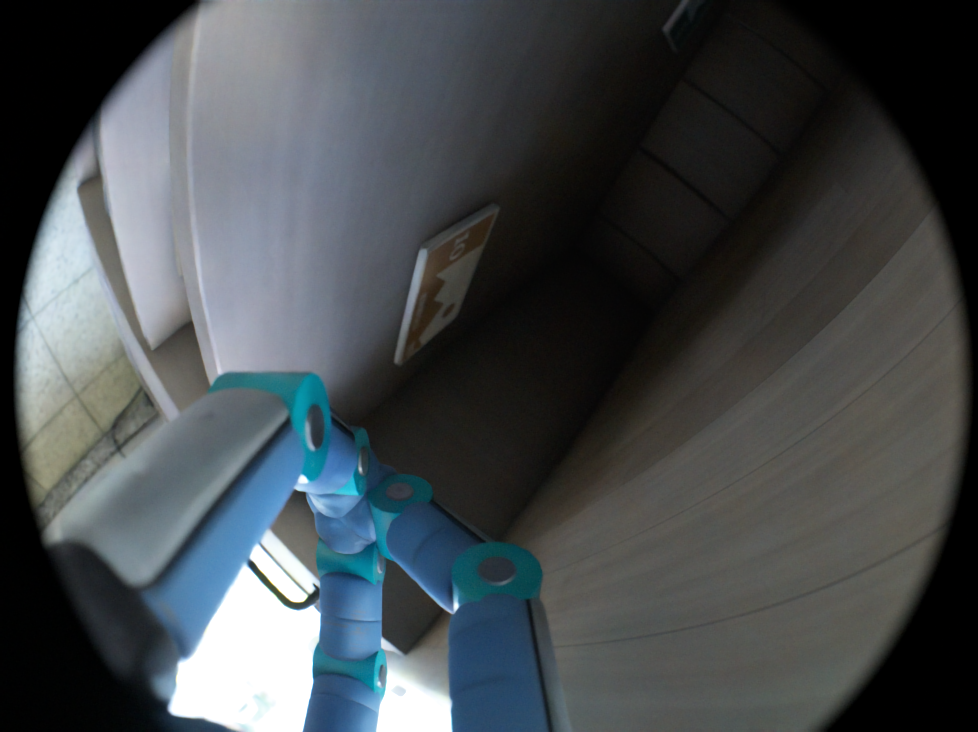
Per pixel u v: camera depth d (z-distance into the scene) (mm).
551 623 130
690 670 58
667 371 269
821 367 88
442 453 386
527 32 150
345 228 168
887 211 84
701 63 374
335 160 132
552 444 433
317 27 79
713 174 458
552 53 179
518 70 172
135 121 161
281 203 125
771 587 57
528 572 67
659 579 95
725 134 416
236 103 80
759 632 51
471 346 463
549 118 241
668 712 53
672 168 487
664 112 445
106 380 768
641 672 70
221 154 89
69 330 573
